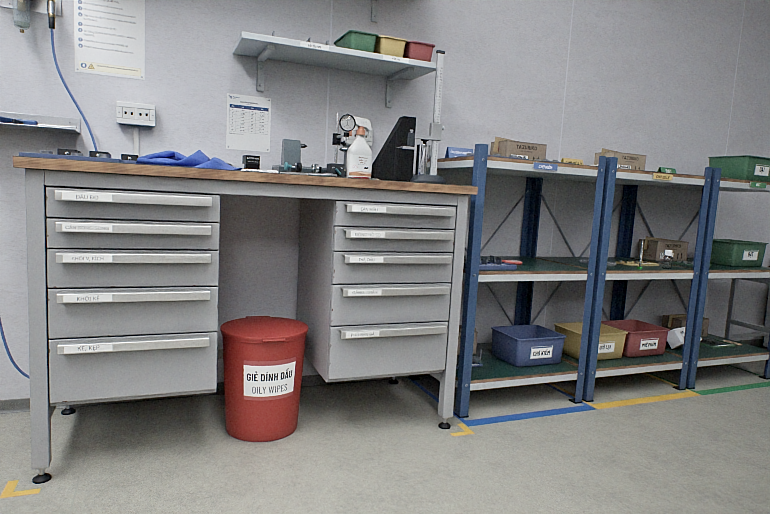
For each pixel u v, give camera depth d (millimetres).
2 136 1742
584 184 2676
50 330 1401
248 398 1705
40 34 1746
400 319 1787
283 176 1558
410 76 2183
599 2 2571
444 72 2309
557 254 2668
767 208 3229
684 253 2774
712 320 3169
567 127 2593
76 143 1824
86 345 1407
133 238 1448
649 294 2945
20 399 1855
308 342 1944
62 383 1427
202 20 1923
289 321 1866
